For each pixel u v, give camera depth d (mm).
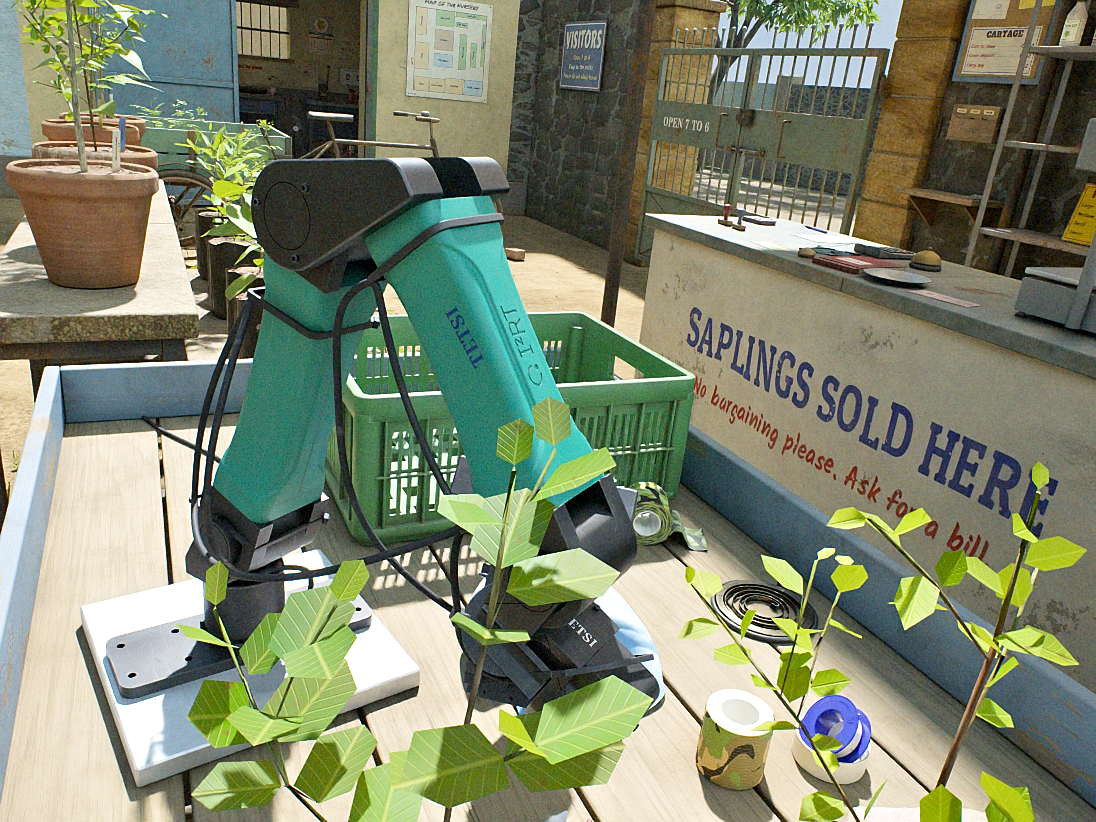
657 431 987
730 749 603
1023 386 1737
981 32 3872
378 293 477
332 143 5351
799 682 287
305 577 487
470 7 7747
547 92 8068
